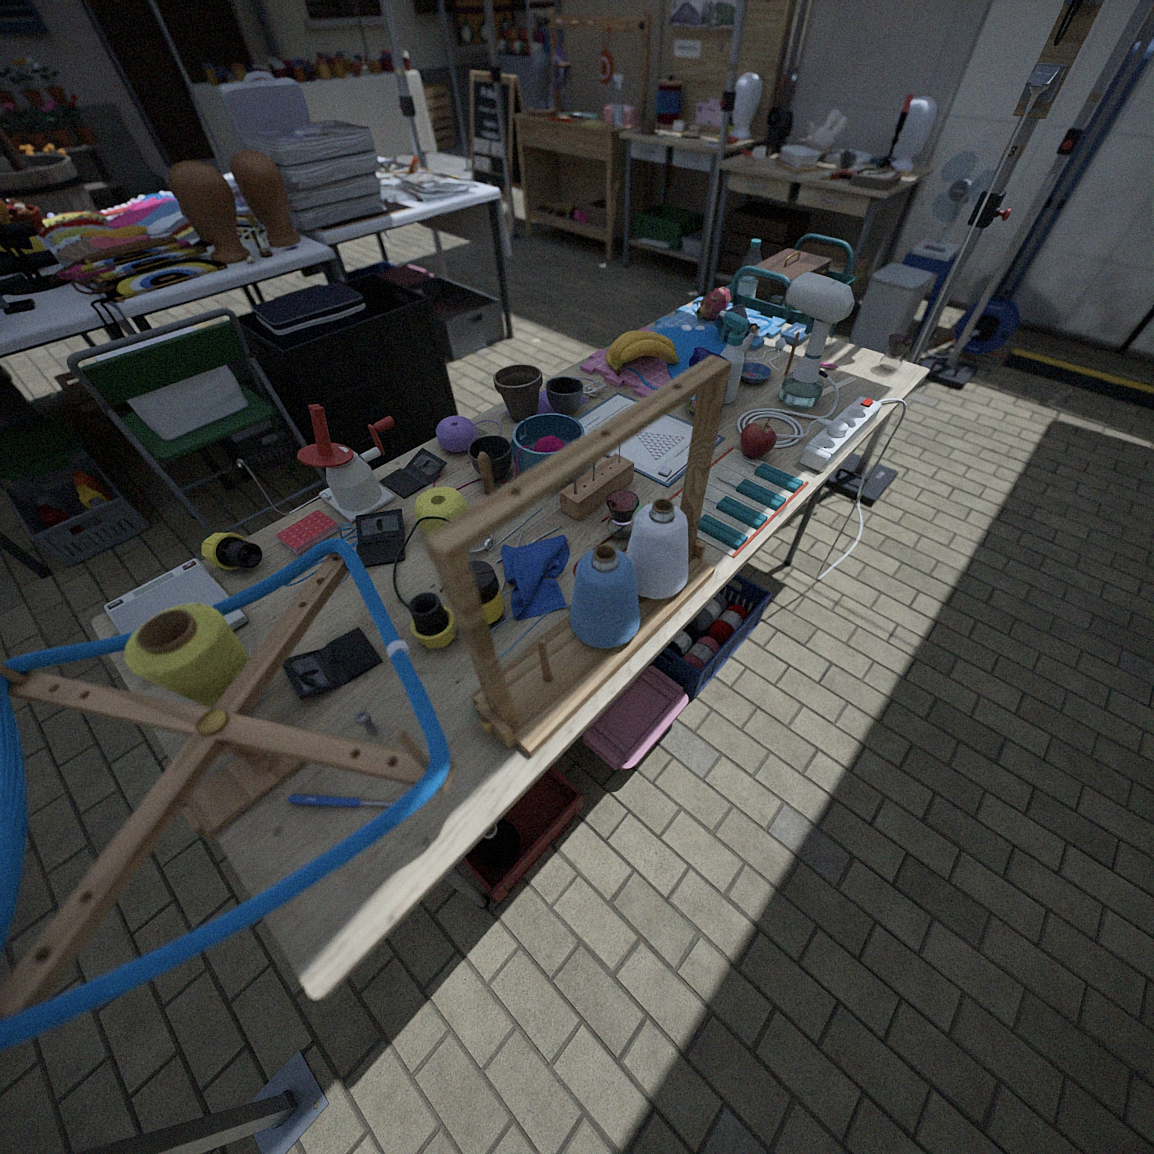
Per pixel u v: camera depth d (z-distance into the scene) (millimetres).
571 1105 1007
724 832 1327
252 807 653
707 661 1564
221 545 876
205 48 4813
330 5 5217
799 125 3149
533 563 882
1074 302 2788
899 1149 967
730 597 1829
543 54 3540
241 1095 1018
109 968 1150
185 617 651
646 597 843
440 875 604
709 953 1163
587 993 1118
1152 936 1183
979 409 2615
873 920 1206
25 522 1859
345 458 922
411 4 5679
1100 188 2500
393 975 1139
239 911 486
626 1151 970
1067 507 2138
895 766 1441
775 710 1547
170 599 844
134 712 597
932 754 1458
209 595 849
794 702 1564
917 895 1234
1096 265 2655
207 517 2112
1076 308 2795
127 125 4628
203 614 656
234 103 1966
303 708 741
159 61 4650
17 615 1790
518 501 465
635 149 3345
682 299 3520
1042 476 2263
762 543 956
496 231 2709
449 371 2889
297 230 2251
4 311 1610
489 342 3081
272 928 569
